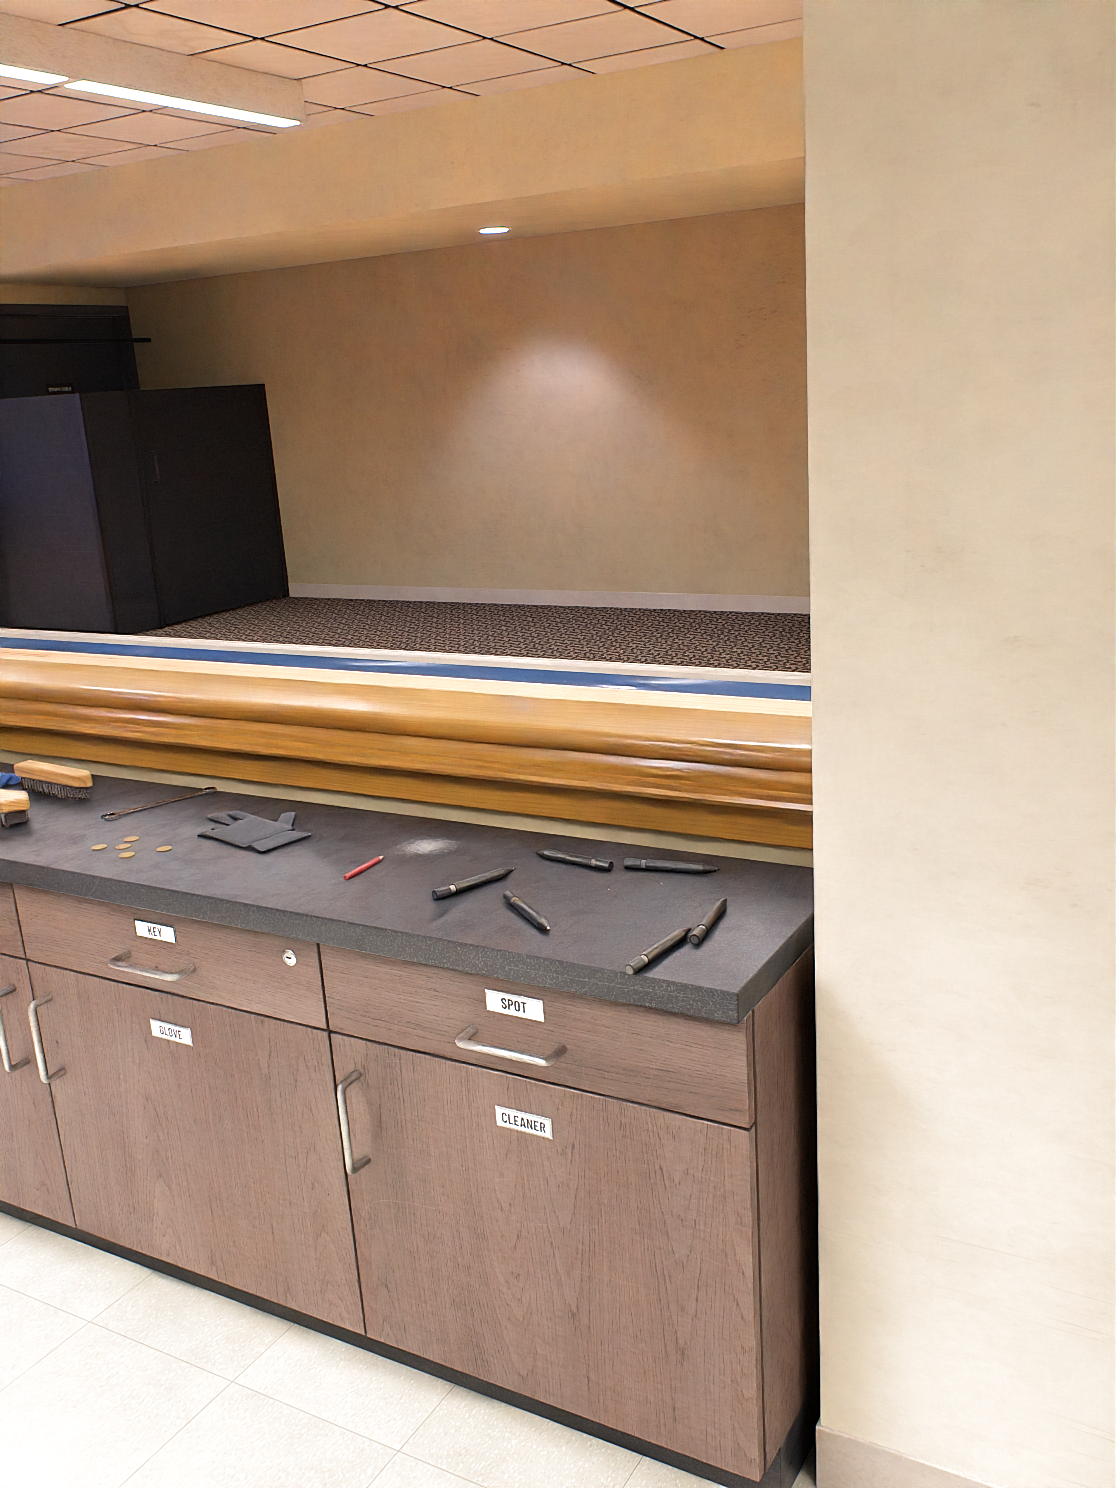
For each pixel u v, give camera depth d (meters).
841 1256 1.618
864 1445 1.670
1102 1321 1.470
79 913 1.972
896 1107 1.526
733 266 7.397
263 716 2.234
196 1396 1.954
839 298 1.317
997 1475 1.591
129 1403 1.948
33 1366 2.036
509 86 5.987
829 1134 1.580
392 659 7.089
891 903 1.462
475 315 8.276
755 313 7.406
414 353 8.567
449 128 6.286
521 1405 1.887
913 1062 1.500
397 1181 1.787
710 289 7.496
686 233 7.478
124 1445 1.870
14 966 2.089
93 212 7.506
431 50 5.278
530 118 6.073
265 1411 1.916
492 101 6.143
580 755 1.954
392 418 8.784
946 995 1.459
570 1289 1.683
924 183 1.251
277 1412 1.913
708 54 5.607
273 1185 1.918
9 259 7.925
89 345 9.522
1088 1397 1.504
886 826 1.441
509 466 8.443
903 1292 1.588
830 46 1.259
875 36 1.238
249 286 9.073
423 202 6.458
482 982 1.619
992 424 1.278
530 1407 1.879
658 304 7.670
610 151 5.929
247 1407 1.926
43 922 2.022
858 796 1.448
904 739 1.405
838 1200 1.599
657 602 8.178
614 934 1.582
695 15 4.986
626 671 6.403
